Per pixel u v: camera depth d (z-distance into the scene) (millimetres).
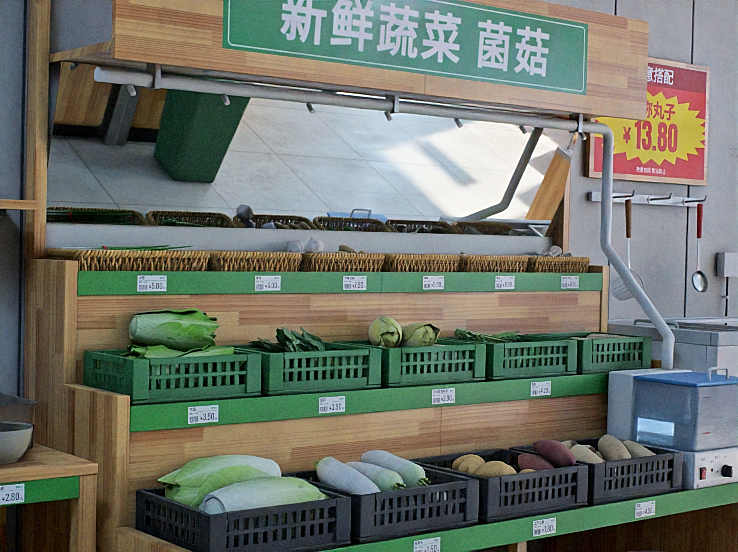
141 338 2894
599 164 4219
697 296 4606
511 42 3443
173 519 2556
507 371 3372
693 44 4543
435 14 3272
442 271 3562
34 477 2517
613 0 4271
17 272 3012
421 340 3273
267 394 2907
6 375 3004
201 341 2940
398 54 3201
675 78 4448
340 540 2635
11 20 2979
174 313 2936
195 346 2942
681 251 4540
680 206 4528
